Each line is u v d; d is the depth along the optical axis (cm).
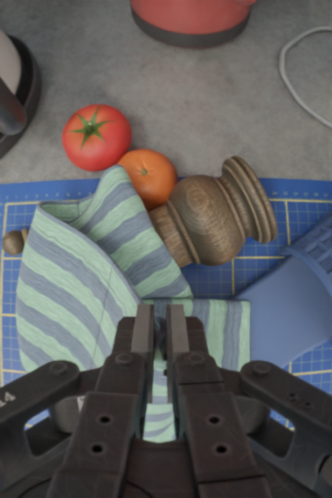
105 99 33.3
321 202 30.6
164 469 6.7
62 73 34.1
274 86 32.8
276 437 9.5
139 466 6.8
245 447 6.5
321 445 7.5
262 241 26.2
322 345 28.8
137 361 10.4
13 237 29.2
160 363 14.0
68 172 32.4
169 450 7.2
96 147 28.0
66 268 25.1
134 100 33.1
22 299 27.2
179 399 9.0
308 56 33.3
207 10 27.4
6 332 30.2
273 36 33.8
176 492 6.1
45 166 32.6
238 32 32.5
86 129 28.4
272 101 32.6
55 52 34.6
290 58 33.3
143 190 27.8
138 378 9.6
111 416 7.5
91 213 27.2
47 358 26.0
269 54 33.4
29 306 26.9
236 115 32.5
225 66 33.4
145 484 6.3
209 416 7.5
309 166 31.4
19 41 32.6
